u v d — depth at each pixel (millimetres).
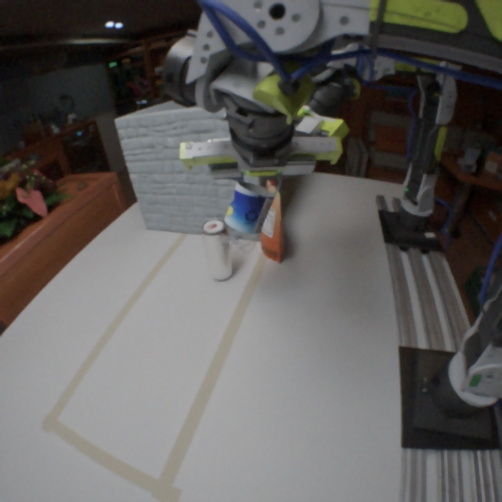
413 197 607
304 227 779
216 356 462
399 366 389
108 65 2753
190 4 1786
